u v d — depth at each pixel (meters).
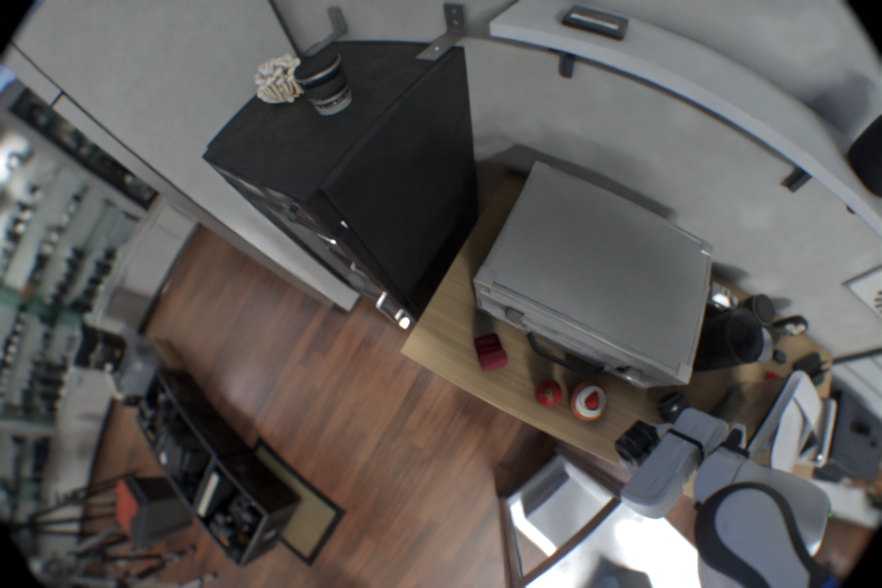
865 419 0.303
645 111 0.389
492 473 1.192
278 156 0.379
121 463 1.409
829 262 0.299
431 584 1.019
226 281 1.777
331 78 0.336
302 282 1.113
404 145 0.432
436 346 0.627
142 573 0.750
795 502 0.134
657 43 0.232
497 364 0.537
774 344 0.432
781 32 0.142
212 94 0.480
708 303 0.503
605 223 0.478
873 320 0.258
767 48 0.171
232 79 0.502
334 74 0.334
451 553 1.073
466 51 0.475
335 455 1.309
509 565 0.583
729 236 0.468
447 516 1.145
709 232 0.503
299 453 1.330
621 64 0.236
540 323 0.498
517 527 1.081
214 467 1.056
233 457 1.176
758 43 0.175
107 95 0.278
